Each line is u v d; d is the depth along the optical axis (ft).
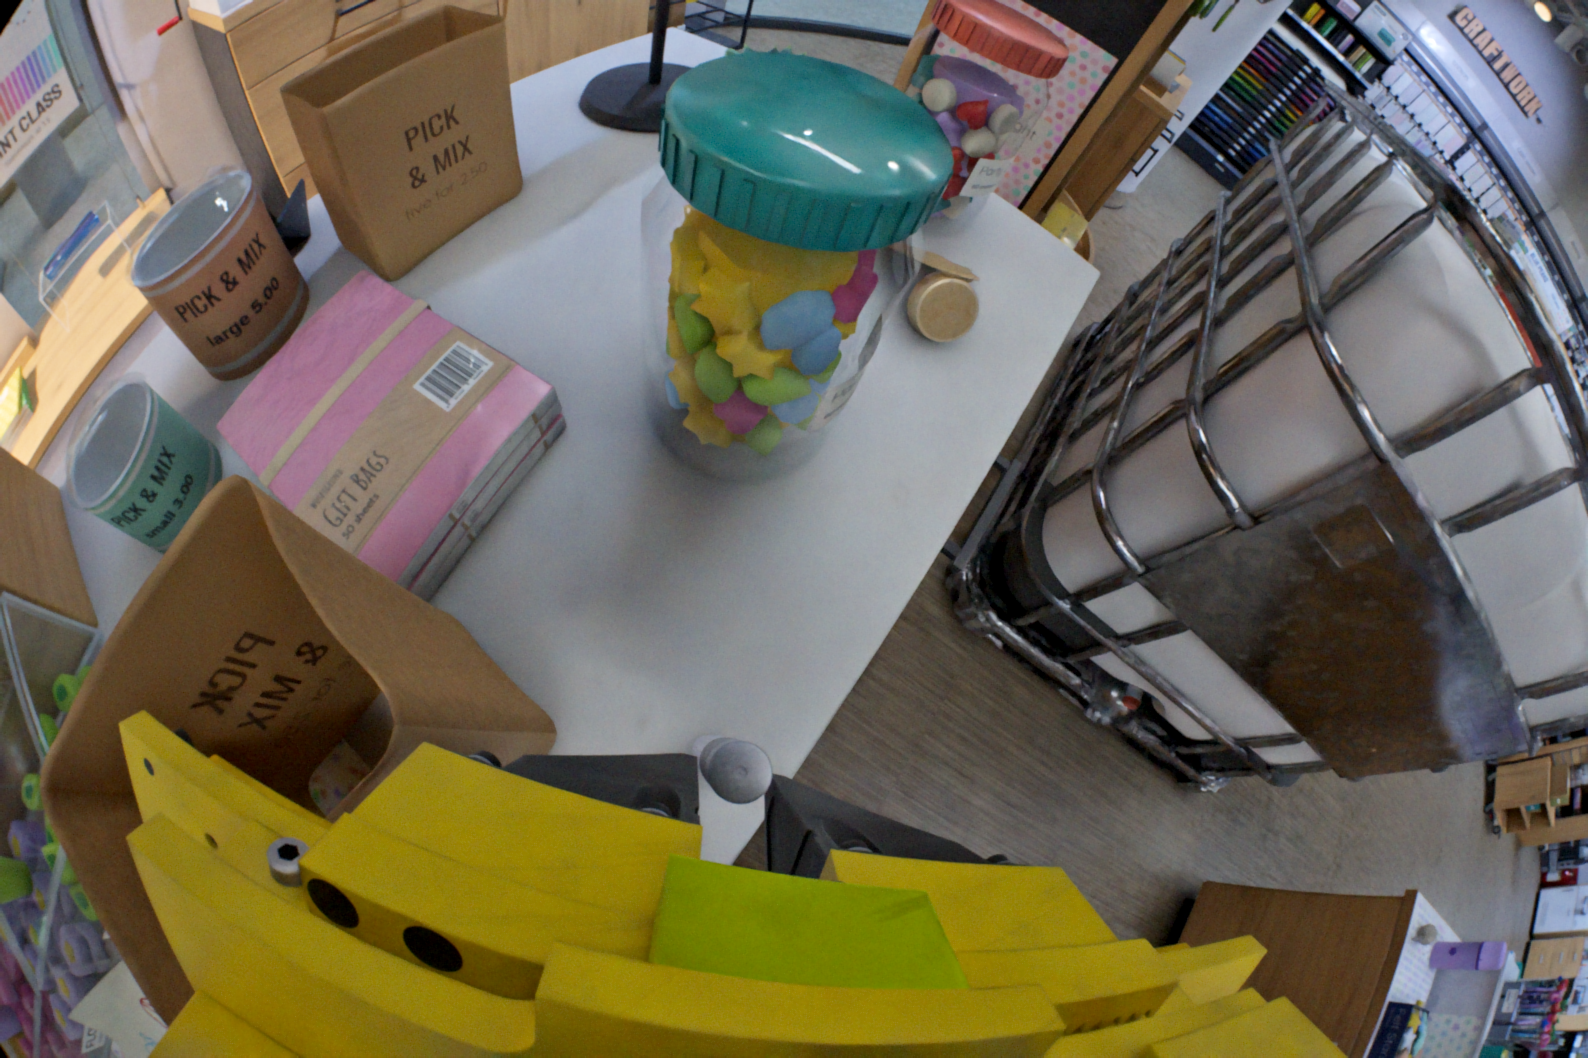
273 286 0.629
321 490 0.585
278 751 0.450
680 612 0.807
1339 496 1.560
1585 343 5.557
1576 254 4.687
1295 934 2.528
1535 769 5.444
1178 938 3.590
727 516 0.879
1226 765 3.654
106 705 0.176
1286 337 1.718
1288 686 2.434
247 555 0.303
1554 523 1.010
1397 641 1.750
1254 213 2.601
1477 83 4.343
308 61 1.679
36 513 0.307
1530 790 5.325
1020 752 3.943
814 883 0.166
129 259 1.571
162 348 0.602
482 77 0.669
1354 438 1.486
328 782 0.554
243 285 0.554
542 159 1.039
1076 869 3.728
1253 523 1.940
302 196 0.725
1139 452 2.587
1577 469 0.777
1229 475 2.020
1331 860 4.524
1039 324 1.271
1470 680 1.536
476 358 0.720
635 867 0.188
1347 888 4.474
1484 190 6.150
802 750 0.788
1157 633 2.904
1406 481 1.335
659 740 0.736
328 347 0.646
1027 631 3.853
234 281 0.530
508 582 0.744
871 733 3.694
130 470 0.381
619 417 0.882
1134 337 3.857
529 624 0.734
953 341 1.157
